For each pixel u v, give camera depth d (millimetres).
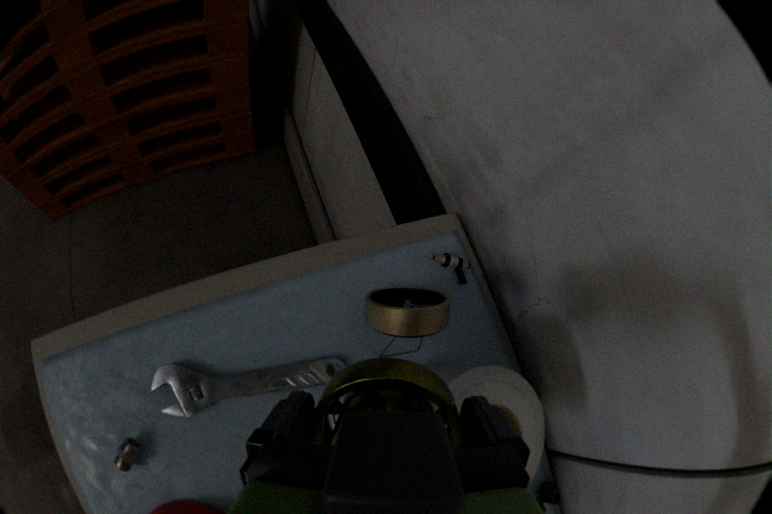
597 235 248
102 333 229
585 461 315
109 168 892
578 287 286
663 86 130
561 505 359
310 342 303
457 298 375
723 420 123
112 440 201
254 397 269
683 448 167
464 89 339
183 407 232
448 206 459
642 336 220
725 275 128
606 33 150
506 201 348
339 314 321
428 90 402
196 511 200
